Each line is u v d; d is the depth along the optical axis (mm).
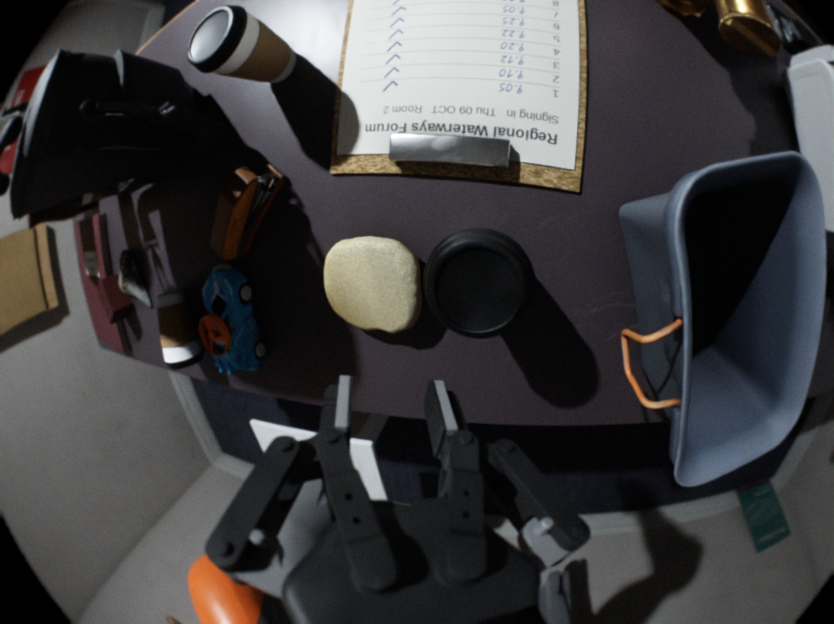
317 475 112
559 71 198
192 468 1755
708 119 178
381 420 924
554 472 1443
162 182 315
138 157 202
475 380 313
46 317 750
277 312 336
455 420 143
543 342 285
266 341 355
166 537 1202
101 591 502
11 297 465
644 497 1406
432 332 304
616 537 1325
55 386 777
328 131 257
